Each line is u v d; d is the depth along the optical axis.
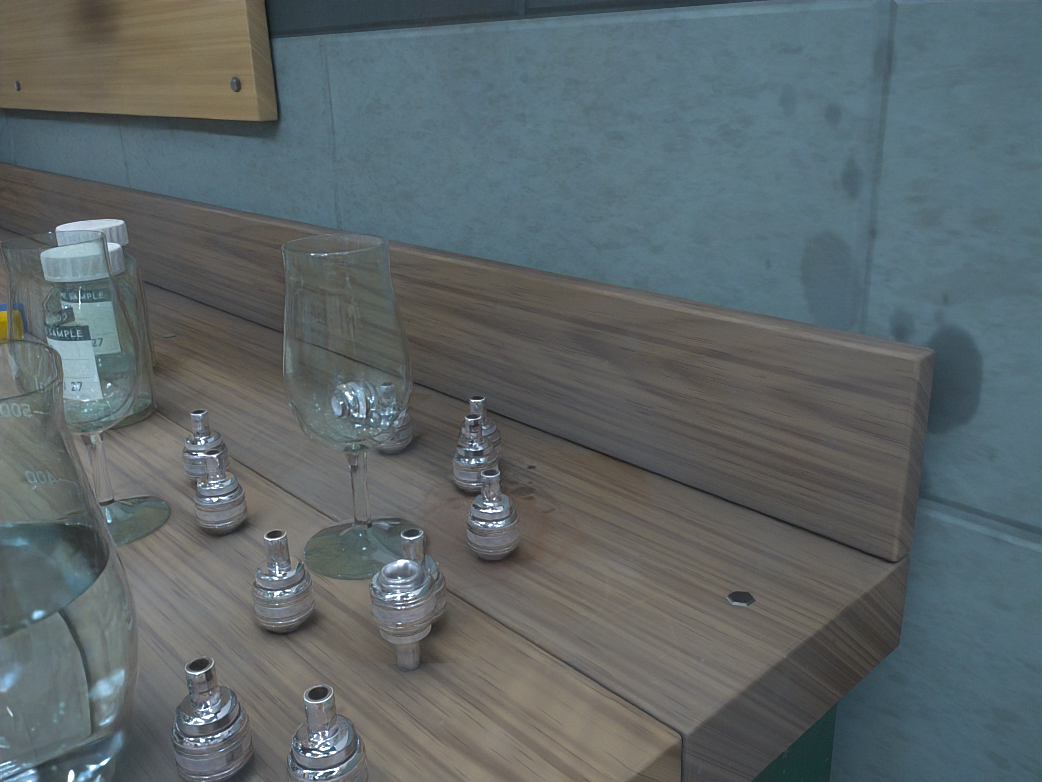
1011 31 0.355
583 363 0.535
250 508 0.493
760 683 0.351
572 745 0.316
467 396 0.628
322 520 0.478
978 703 0.436
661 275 0.514
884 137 0.402
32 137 1.292
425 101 0.630
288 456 0.558
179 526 0.477
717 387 0.467
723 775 0.347
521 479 0.517
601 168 0.527
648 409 0.506
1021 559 0.404
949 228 0.391
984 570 0.418
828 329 0.426
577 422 0.552
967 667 0.436
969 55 0.369
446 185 0.635
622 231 0.527
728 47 0.448
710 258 0.487
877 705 0.479
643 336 0.495
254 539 0.461
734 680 0.346
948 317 0.401
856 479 0.421
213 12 0.773
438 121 0.625
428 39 0.611
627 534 0.454
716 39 0.451
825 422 0.425
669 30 0.470
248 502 0.500
